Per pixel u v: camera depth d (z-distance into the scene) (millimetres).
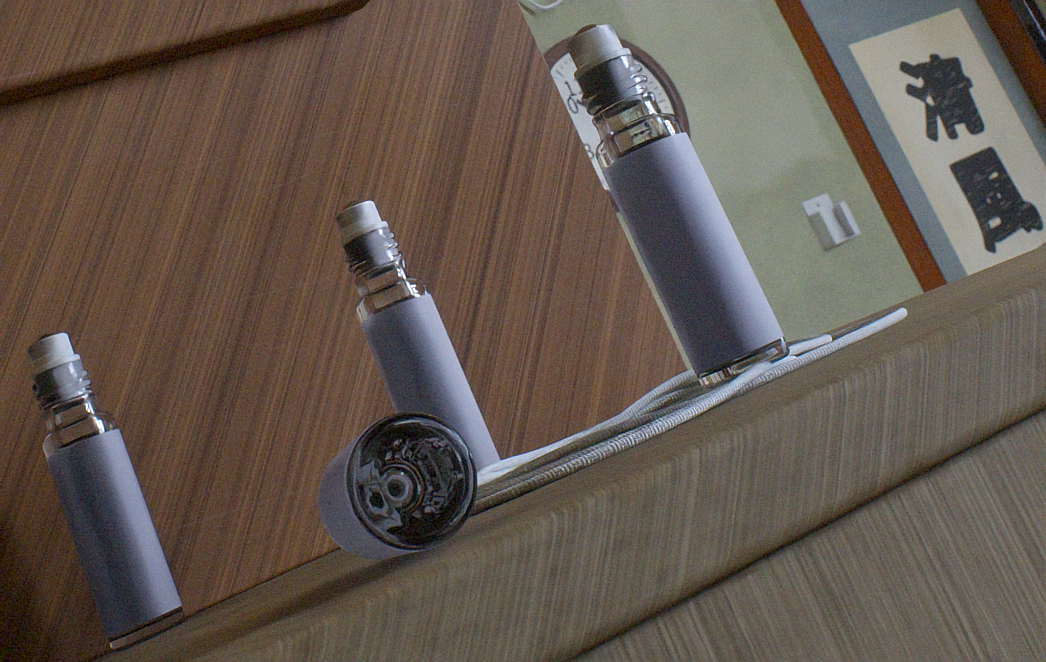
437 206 527
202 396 472
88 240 479
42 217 476
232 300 487
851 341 340
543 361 518
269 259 498
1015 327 263
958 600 242
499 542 218
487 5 569
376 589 218
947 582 243
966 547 247
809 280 2702
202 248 491
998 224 2890
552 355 520
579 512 223
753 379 331
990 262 2847
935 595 241
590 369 523
